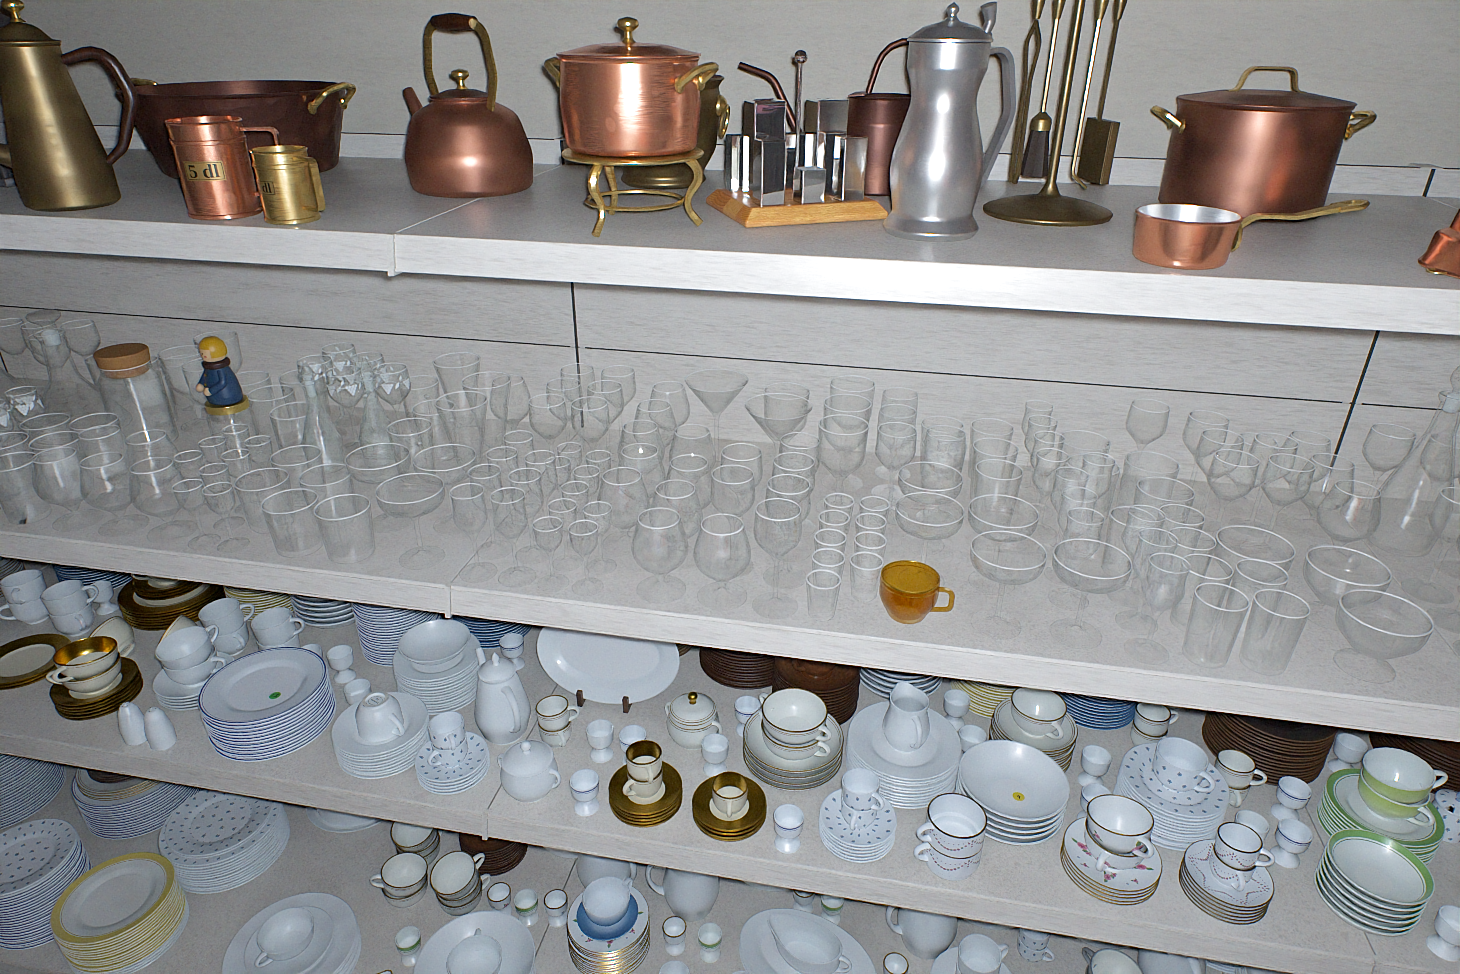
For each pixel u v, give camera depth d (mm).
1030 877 1387
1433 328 886
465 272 1057
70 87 1150
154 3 1624
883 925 1868
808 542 1399
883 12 1410
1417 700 1083
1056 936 1848
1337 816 1425
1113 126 1125
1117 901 1318
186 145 1082
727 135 1183
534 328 1709
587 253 1025
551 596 1265
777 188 1107
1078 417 1584
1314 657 1155
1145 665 1139
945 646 1172
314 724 1609
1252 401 1515
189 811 1980
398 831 1960
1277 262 968
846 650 1199
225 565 1351
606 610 1248
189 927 1854
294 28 1596
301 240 1086
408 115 1626
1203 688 1123
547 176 1442
